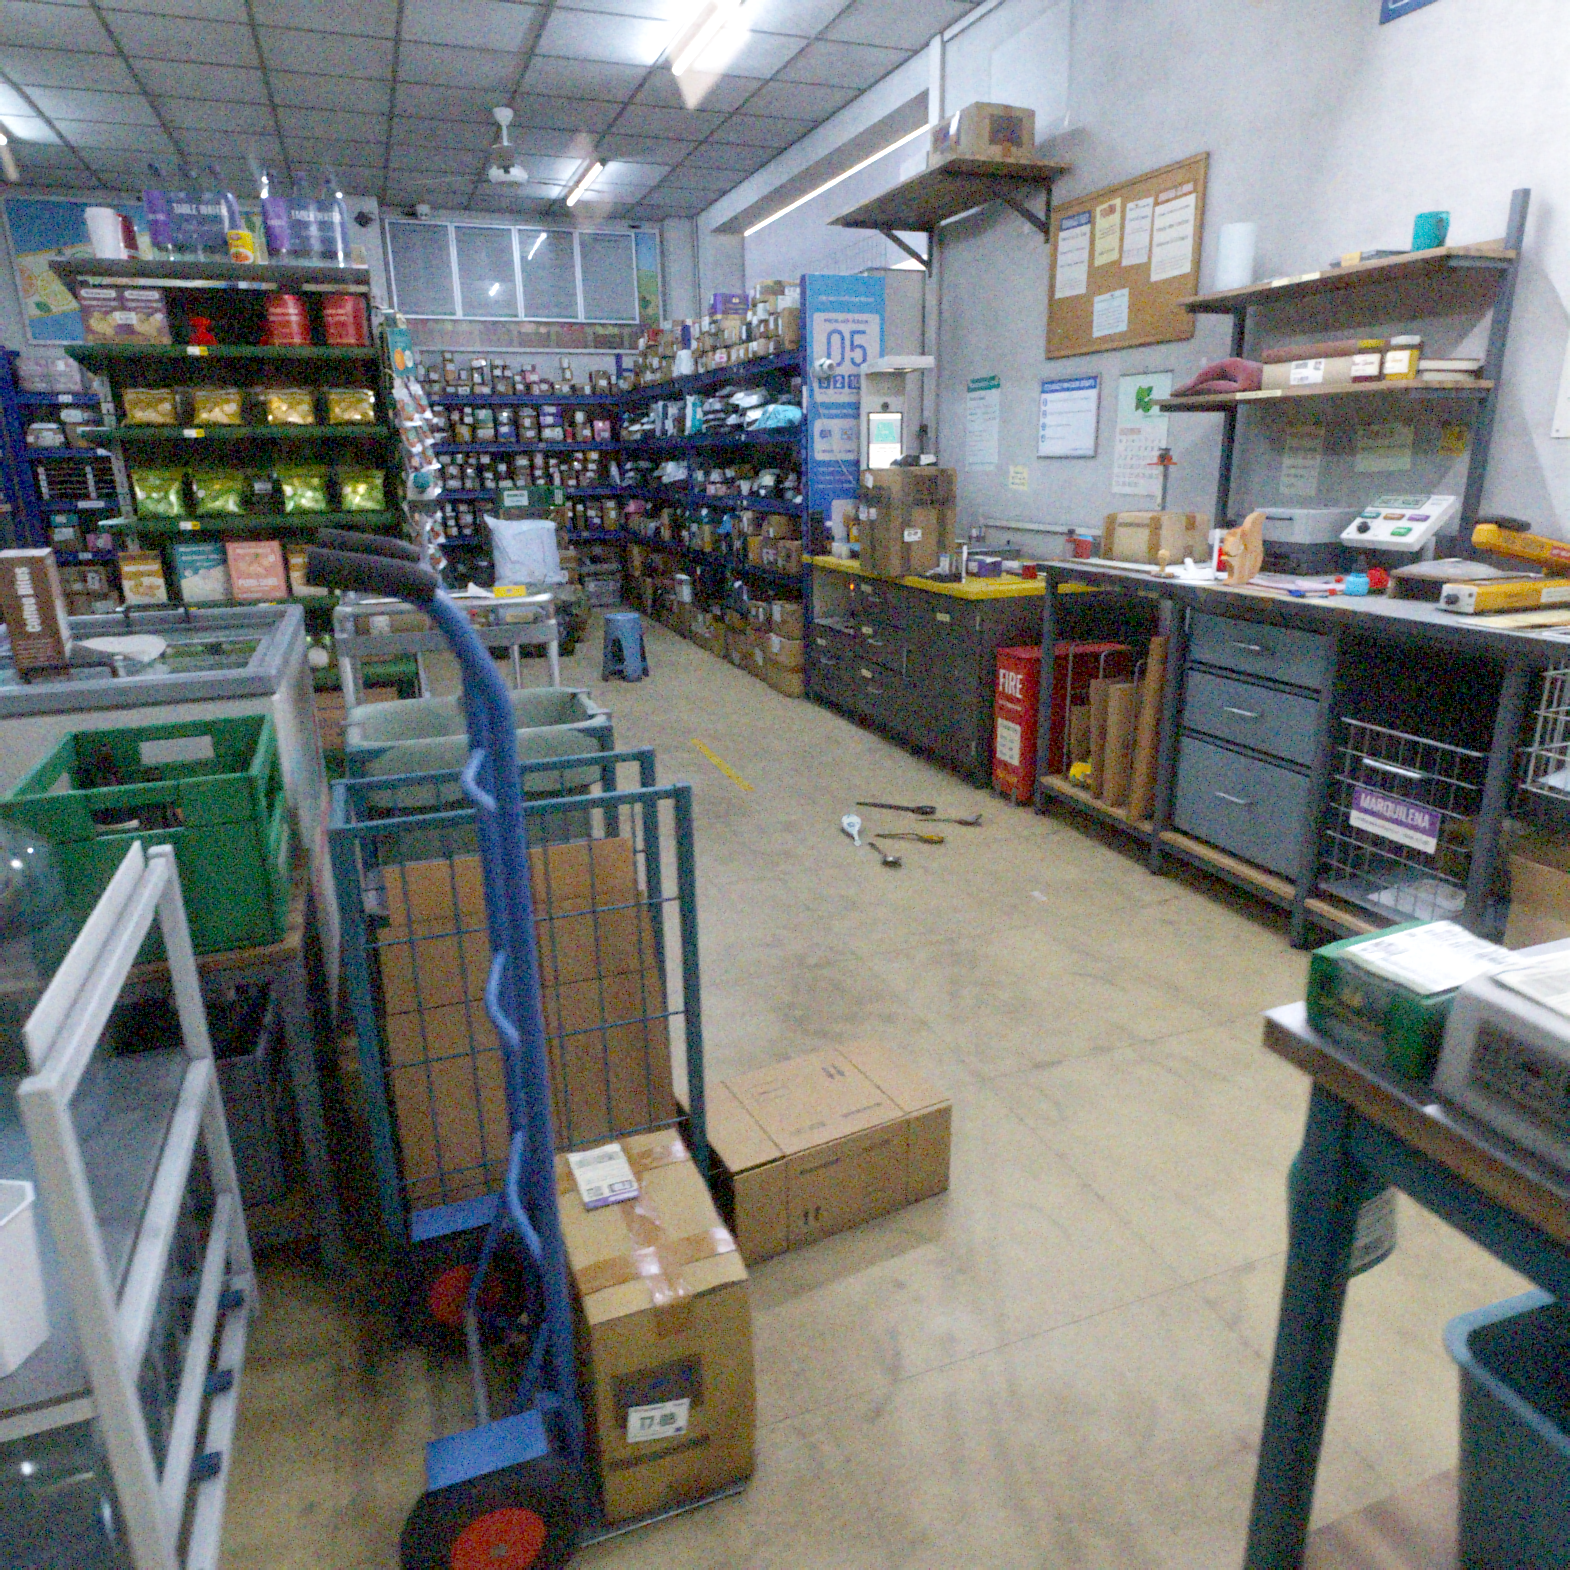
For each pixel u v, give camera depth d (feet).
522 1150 4.689
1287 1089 6.980
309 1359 5.009
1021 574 13.759
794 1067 6.248
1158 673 10.096
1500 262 8.743
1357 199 10.267
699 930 9.464
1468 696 8.976
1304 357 9.809
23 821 4.514
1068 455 14.865
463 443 27.773
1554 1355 3.081
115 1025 5.899
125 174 23.810
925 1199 6.011
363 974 4.560
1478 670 8.936
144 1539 3.264
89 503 25.259
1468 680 8.925
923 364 15.442
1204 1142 6.462
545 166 23.747
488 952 5.287
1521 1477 2.766
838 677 16.760
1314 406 11.005
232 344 12.977
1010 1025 7.814
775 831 11.916
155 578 12.330
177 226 11.702
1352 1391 4.746
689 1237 4.304
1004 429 16.320
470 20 15.780
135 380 12.730
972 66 15.985
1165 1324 5.125
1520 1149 2.154
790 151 22.556
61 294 25.239
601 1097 5.462
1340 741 8.593
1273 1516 2.979
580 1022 5.432
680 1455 4.188
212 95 18.803
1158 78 12.498
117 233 11.478
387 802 5.914
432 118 20.257
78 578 25.566
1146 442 13.398
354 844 5.074
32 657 6.357
